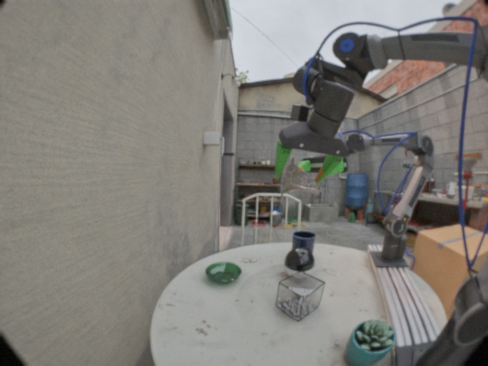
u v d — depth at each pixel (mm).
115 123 380
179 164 860
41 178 164
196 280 420
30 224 126
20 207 109
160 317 249
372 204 2984
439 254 508
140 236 501
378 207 2574
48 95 156
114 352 202
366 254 522
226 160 3196
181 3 579
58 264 170
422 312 132
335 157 299
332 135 253
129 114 437
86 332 159
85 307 197
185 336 211
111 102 350
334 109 223
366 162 3585
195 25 830
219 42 1552
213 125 1608
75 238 236
